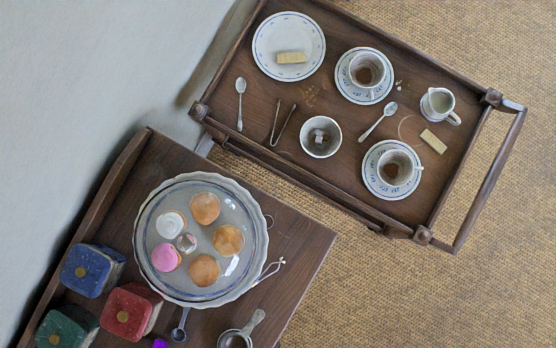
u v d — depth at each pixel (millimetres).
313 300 2089
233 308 1225
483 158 2113
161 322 1227
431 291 2080
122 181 1235
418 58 1429
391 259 2093
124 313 1082
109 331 1108
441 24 2157
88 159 1099
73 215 1176
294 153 1429
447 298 2076
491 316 2066
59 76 816
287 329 2083
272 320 1221
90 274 1112
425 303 2077
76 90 894
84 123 992
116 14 883
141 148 1243
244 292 1223
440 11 2161
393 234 1662
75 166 1053
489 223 2093
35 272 1124
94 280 1111
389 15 2165
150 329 1187
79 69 865
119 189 1244
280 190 2123
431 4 2164
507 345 2055
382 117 1420
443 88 1336
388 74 1424
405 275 2087
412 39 2155
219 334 1222
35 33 694
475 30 2152
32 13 663
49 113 846
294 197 2120
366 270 2092
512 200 2097
